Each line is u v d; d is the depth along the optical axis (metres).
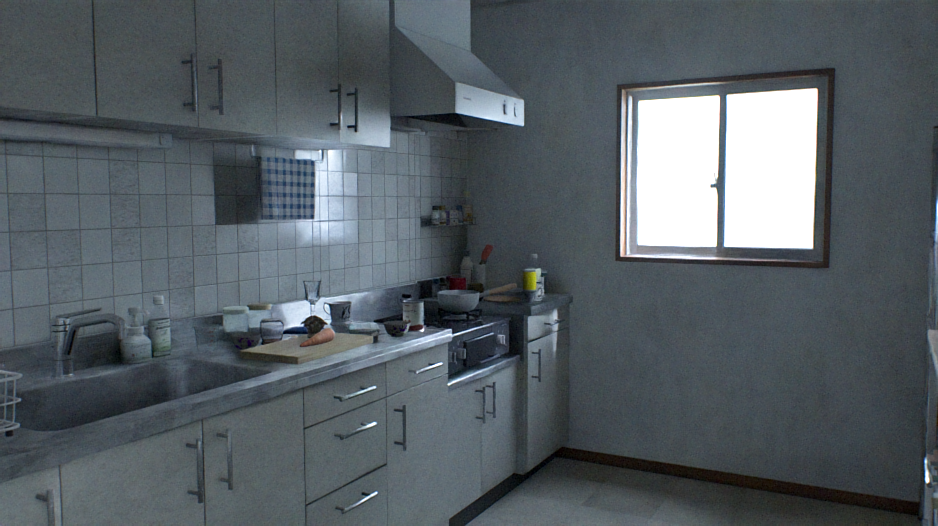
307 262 3.164
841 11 3.396
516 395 3.647
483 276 4.224
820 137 3.538
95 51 1.907
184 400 1.907
